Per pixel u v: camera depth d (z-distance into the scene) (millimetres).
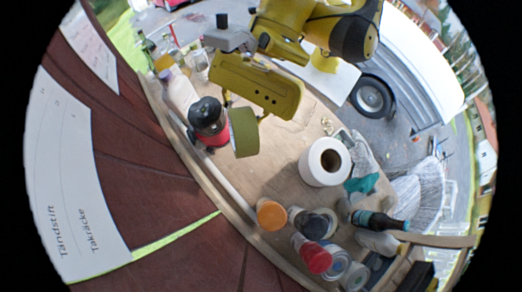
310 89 651
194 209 262
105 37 208
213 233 248
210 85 592
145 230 107
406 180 826
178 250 129
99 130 116
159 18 2315
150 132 321
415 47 516
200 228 222
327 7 142
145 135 278
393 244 250
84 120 83
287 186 487
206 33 106
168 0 1834
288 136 537
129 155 169
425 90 667
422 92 715
